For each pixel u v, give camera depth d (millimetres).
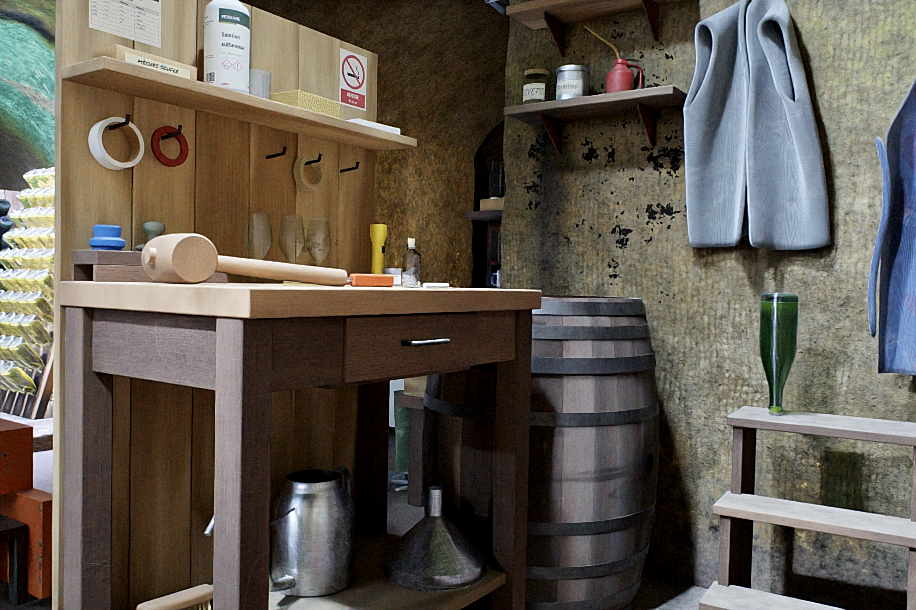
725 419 2250
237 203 1699
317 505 1615
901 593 1997
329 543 1615
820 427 1756
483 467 1912
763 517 1719
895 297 1919
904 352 1906
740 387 2224
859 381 2049
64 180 1385
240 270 1305
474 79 6448
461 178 7007
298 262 1853
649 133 2320
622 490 1926
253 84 1723
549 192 2575
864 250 2036
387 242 6202
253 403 1124
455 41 5878
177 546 1605
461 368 1609
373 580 1708
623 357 1934
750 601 1696
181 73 1455
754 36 2094
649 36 2370
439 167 6726
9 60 5577
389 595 1628
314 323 1232
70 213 1396
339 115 1792
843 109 2062
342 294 1239
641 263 2388
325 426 1948
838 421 1828
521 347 1750
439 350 1502
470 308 1540
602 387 1899
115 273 1379
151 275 1266
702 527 2292
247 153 1716
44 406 4255
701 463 2292
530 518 1879
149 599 1556
